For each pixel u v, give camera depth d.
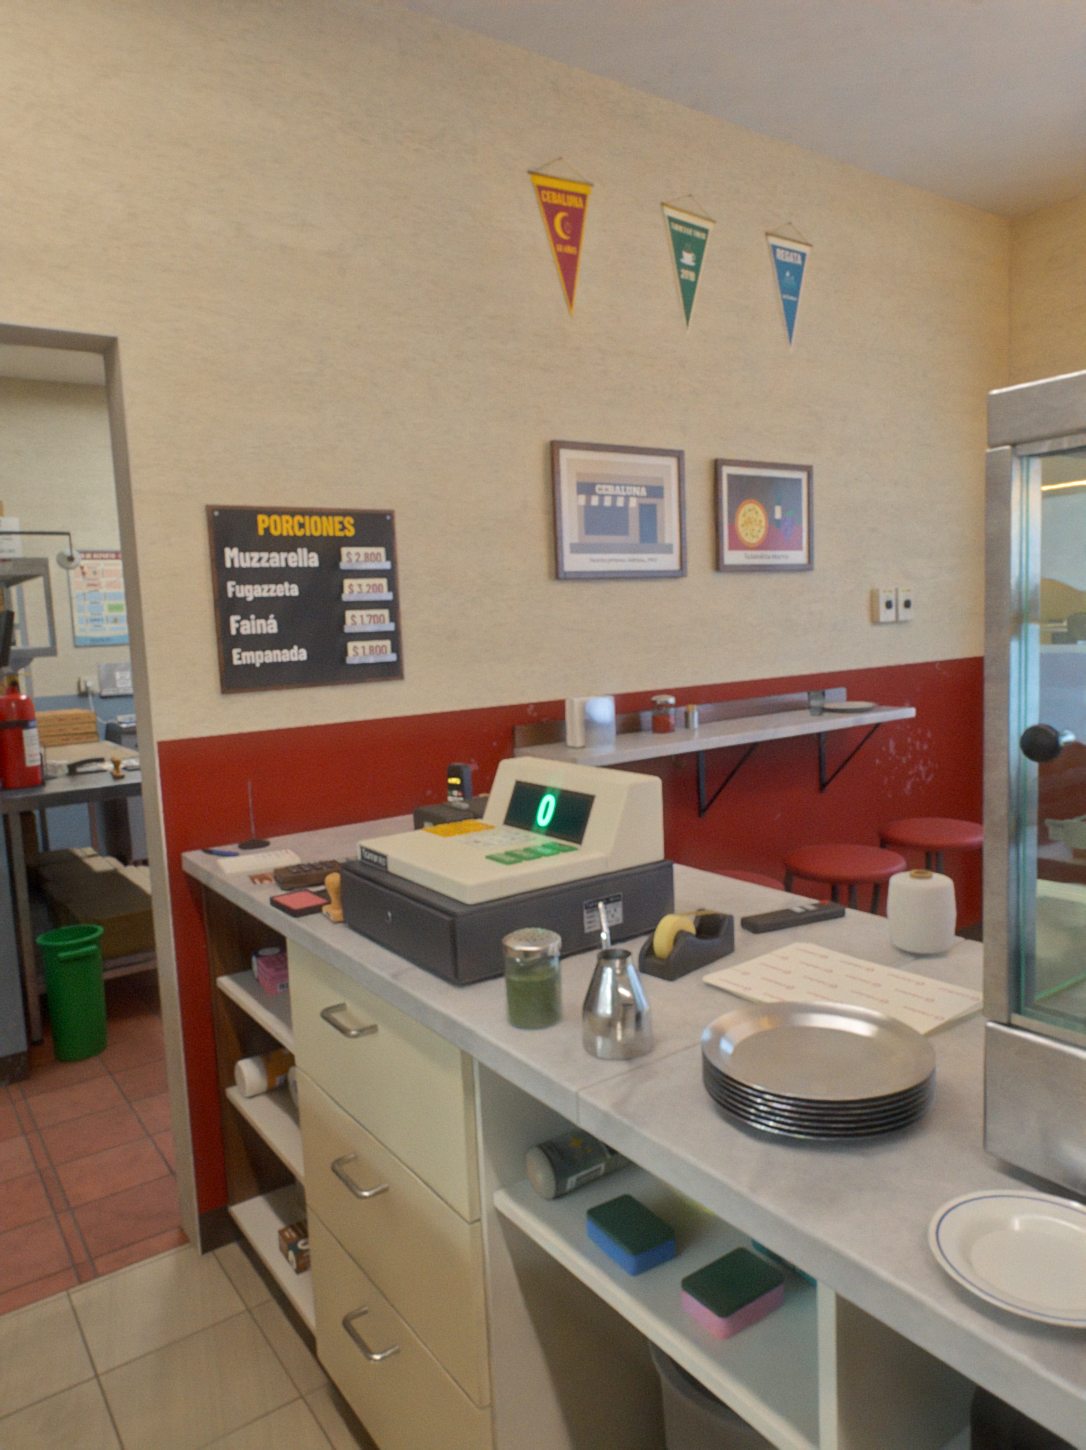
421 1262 1.401
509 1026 1.177
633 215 2.825
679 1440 1.154
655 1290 1.076
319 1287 1.767
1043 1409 0.621
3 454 5.579
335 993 1.565
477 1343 1.289
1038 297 3.841
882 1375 0.846
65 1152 2.779
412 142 2.419
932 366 3.675
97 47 2.009
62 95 1.978
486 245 2.556
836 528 3.421
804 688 3.378
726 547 3.094
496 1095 1.267
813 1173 0.845
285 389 2.277
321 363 2.322
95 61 2.008
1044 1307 0.651
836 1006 1.061
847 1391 0.818
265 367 2.247
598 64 2.668
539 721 2.749
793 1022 1.053
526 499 2.677
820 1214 0.787
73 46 1.984
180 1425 1.804
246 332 2.217
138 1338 2.032
